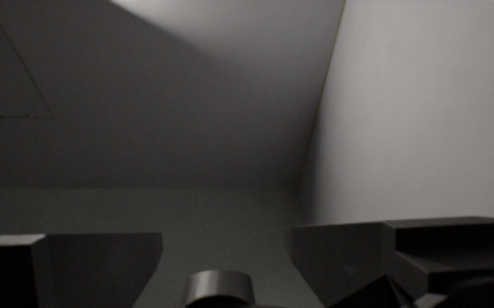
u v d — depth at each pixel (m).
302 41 1.187
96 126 1.530
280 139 1.614
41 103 1.413
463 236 0.065
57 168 1.788
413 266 0.058
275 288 1.463
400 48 0.707
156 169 1.802
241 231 1.714
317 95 1.392
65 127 1.533
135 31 1.150
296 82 1.336
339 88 1.149
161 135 1.584
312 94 1.387
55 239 0.068
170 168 1.795
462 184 0.509
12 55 1.221
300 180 1.881
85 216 1.779
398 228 0.064
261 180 1.893
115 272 0.092
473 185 0.484
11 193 1.909
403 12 0.691
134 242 0.106
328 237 0.095
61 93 1.370
